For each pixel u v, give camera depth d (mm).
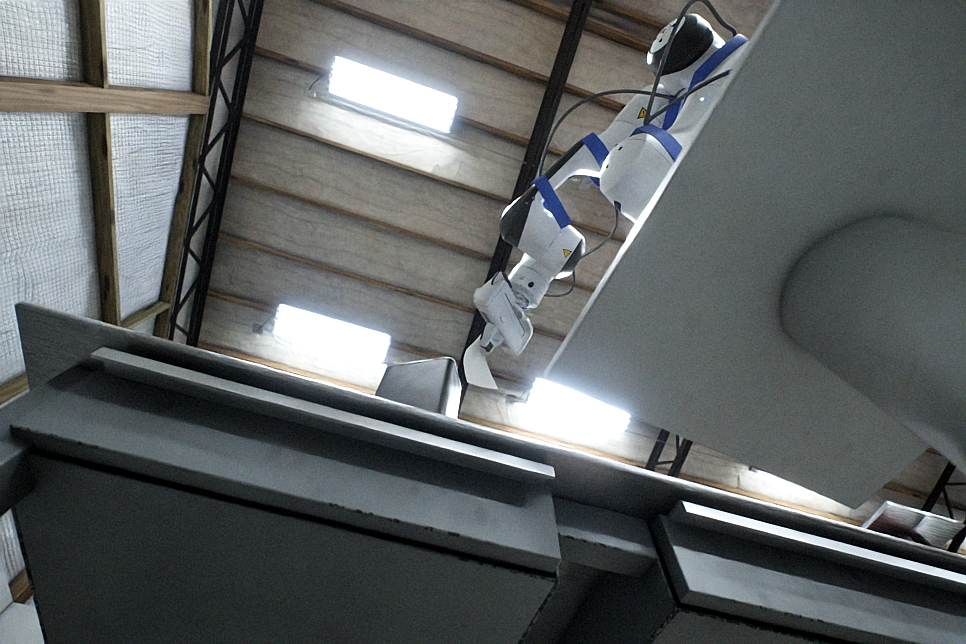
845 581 459
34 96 2288
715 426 369
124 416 364
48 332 398
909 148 271
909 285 228
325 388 418
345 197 4491
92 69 2640
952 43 246
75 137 2727
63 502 352
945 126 264
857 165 276
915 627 431
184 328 4559
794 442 374
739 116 266
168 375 382
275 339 4774
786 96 260
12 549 3183
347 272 4572
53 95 2385
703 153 276
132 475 353
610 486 460
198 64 3539
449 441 418
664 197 289
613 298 321
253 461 365
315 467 379
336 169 4416
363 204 4518
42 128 2503
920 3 238
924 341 210
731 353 338
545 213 849
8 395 2678
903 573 487
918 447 373
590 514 457
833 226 293
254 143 4337
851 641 413
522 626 406
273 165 4388
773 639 405
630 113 814
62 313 395
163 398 394
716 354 339
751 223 294
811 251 298
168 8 3132
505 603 392
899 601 457
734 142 273
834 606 422
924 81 254
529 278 902
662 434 5078
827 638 422
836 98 260
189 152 3759
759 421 366
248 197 4444
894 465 382
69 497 349
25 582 3280
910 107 261
